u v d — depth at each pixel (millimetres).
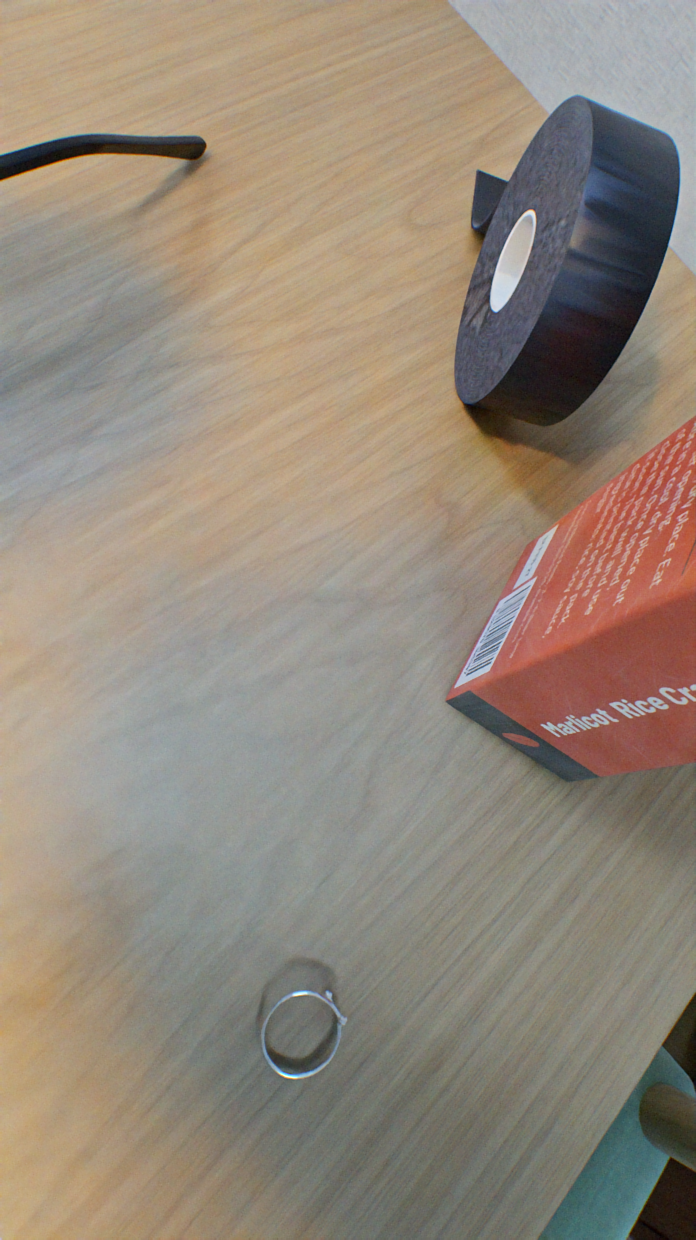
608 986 206
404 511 230
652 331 287
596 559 168
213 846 185
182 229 236
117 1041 167
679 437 167
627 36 470
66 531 197
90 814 179
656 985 210
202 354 225
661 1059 479
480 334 231
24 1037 162
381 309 250
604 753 188
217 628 202
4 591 188
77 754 182
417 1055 185
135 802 183
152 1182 162
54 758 180
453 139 285
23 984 165
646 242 181
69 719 184
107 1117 163
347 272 251
